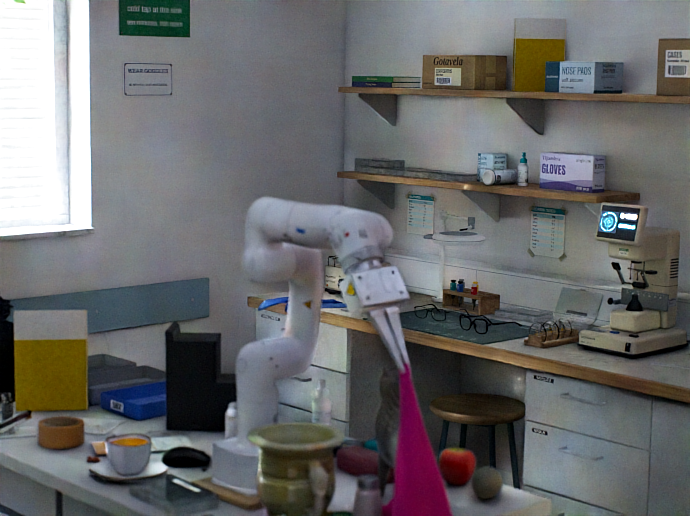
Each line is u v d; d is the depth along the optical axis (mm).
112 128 4784
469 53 4983
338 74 5459
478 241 4508
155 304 4969
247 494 2635
